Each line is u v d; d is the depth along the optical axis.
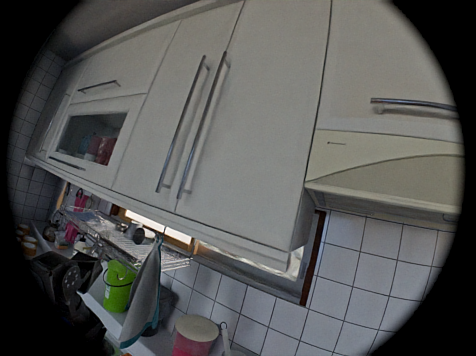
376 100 0.321
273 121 0.440
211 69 0.580
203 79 0.582
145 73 0.744
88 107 0.903
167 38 0.759
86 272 0.349
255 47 0.530
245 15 0.592
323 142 0.380
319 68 0.432
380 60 0.372
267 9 0.558
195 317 0.680
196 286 0.757
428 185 0.291
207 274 0.753
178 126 0.513
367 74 0.377
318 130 0.391
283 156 0.407
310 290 0.591
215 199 0.448
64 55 1.359
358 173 0.347
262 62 0.503
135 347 0.626
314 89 0.422
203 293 0.737
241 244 0.395
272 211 0.385
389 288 0.500
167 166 0.495
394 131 0.332
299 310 0.586
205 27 0.664
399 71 0.349
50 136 1.069
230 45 0.581
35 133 1.298
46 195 1.480
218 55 0.588
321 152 0.377
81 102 0.993
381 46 0.378
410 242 0.511
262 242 0.382
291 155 0.401
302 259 0.699
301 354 0.540
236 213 0.416
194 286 0.761
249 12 0.588
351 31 0.418
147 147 0.604
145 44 0.828
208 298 0.723
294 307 0.595
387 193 0.318
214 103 0.534
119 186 0.613
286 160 0.402
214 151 0.488
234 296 0.685
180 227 0.478
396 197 0.311
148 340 0.652
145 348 0.608
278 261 0.361
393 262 0.516
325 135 0.382
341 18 0.439
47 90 1.371
